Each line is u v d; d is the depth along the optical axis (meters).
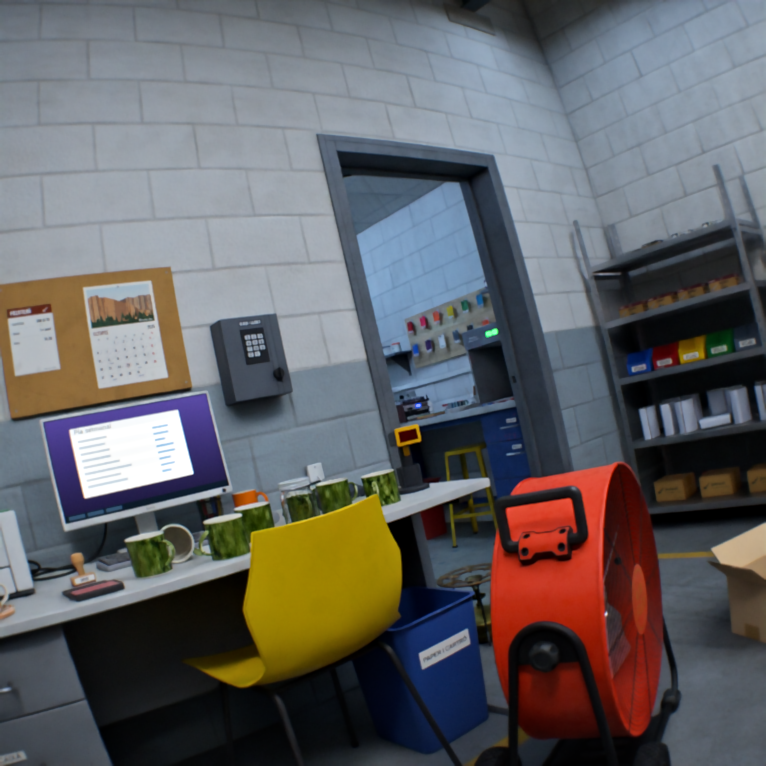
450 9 3.330
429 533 4.851
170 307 2.090
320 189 2.561
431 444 5.410
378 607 1.419
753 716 1.302
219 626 1.723
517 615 1.199
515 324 3.262
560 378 3.272
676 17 3.063
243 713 1.998
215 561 1.366
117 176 2.046
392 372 5.657
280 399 2.304
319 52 2.686
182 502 1.842
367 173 2.979
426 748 1.647
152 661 1.586
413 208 5.125
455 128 3.137
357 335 2.551
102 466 1.724
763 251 3.025
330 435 2.403
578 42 3.639
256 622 1.226
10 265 1.785
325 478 2.364
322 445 2.376
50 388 1.806
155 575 1.293
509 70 3.562
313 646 1.295
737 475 3.156
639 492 1.581
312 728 1.976
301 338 2.397
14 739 0.983
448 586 2.460
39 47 1.895
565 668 1.134
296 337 2.385
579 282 3.534
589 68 3.630
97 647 1.504
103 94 2.042
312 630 1.290
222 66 2.367
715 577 2.385
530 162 3.480
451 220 4.827
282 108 2.513
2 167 1.791
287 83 2.549
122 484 1.746
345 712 1.755
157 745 1.796
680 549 2.917
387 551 1.455
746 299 3.162
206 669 1.409
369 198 4.834
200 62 2.307
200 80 2.297
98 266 1.970
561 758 1.379
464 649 1.757
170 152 2.182
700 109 3.124
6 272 1.775
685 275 3.442
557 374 3.262
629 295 3.740
